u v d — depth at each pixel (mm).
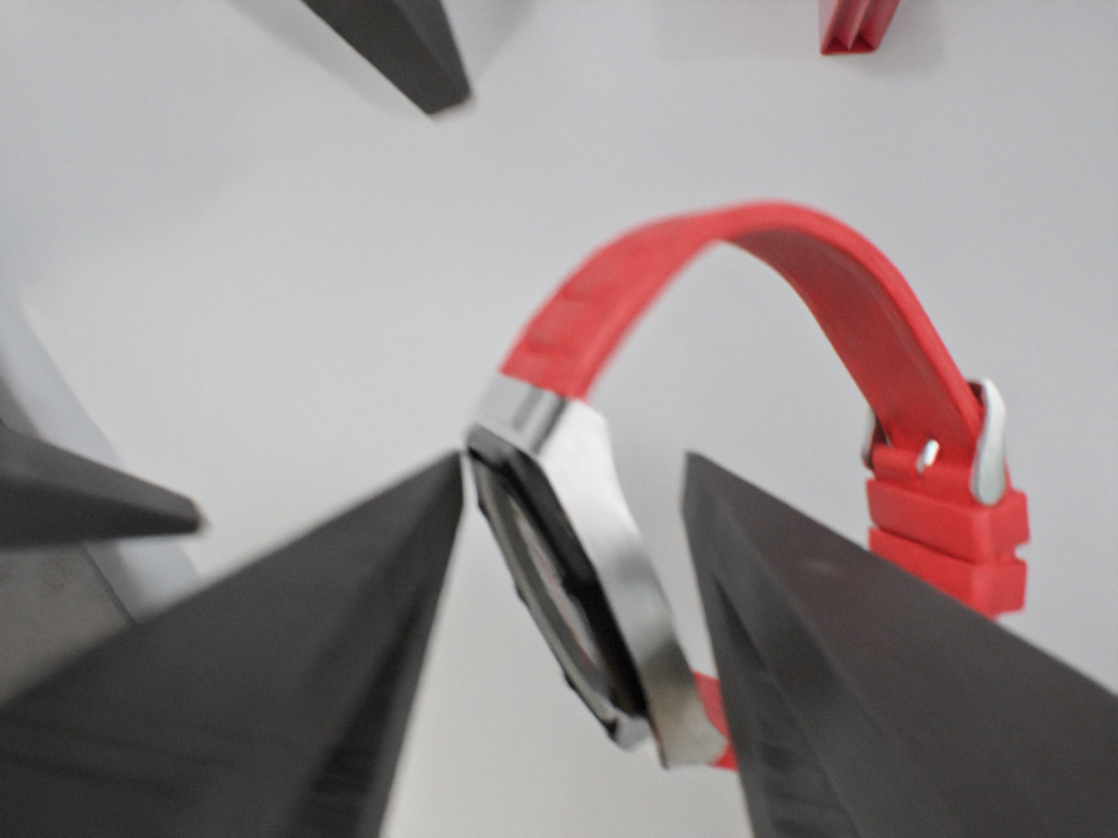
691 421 365
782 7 392
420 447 374
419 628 95
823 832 79
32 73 426
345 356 385
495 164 393
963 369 357
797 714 71
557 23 402
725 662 95
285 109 408
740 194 379
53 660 337
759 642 81
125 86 419
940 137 375
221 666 62
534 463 91
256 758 54
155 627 66
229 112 411
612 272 104
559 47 400
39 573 344
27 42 429
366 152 401
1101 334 354
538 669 354
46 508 70
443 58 84
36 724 54
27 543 70
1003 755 53
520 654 356
